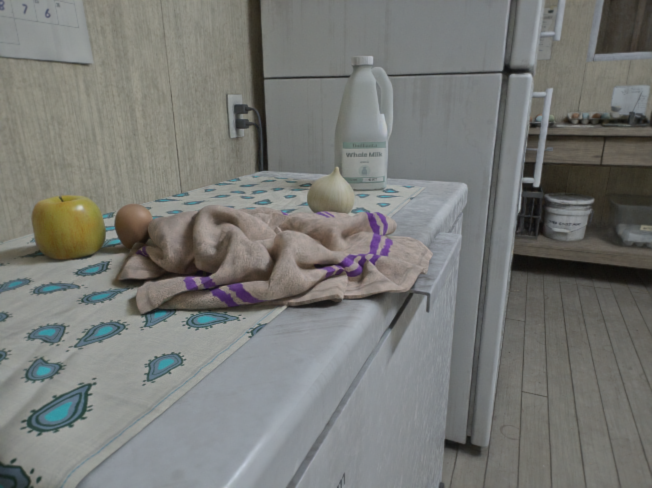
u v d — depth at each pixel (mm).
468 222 1221
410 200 854
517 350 1995
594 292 2571
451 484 1316
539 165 1712
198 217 466
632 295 2533
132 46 962
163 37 1036
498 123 1138
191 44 1121
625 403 1658
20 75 764
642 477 1344
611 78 2761
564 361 1914
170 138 1090
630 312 2337
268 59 1311
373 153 910
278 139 1368
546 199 2746
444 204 825
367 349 424
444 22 1112
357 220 563
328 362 346
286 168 1385
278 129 1359
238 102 1312
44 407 292
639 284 2675
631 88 2405
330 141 1307
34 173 802
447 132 1178
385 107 926
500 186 1166
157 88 1036
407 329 604
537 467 1376
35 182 805
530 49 1060
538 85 2912
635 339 2083
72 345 364
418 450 808
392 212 767
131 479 238
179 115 1109
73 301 442
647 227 2530
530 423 1557
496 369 1312
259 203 837
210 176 1242
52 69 812
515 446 1456
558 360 1921
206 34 1166
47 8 789
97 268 526
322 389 329
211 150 1234
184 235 477
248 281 440
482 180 1178
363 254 502
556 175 3012
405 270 479
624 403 1658
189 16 1104
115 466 246
